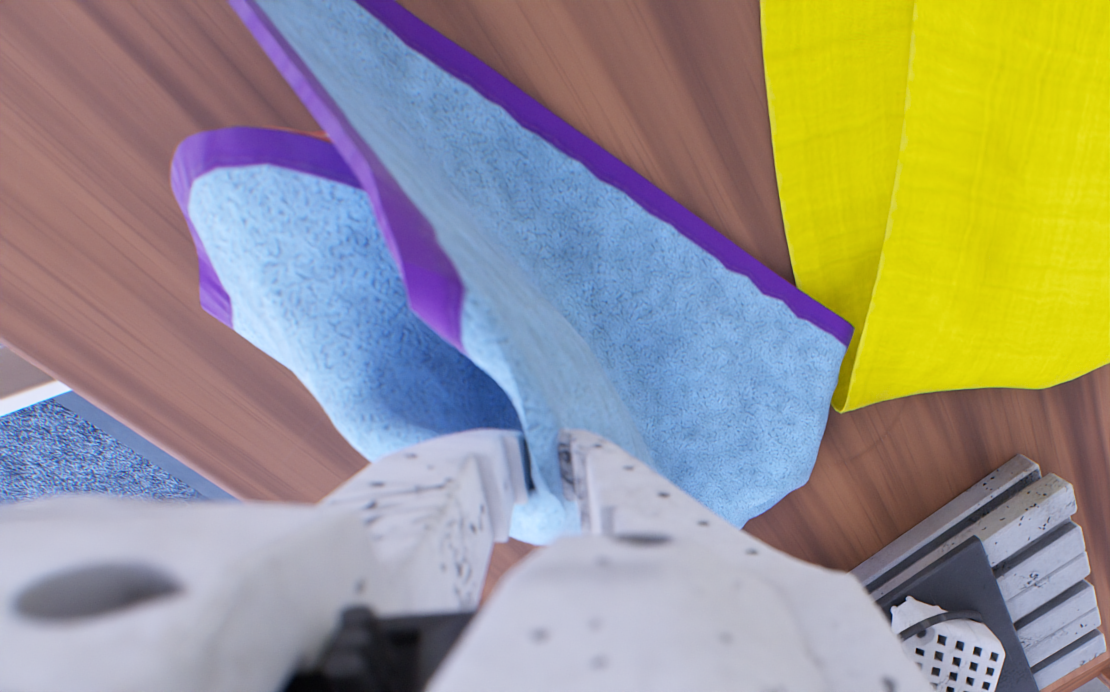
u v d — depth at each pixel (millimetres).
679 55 148
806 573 55
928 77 151
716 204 170
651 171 162
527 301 108
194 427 173
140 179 139
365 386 99
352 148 71
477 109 143
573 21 140
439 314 73
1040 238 182
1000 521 235
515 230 157
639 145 157
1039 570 251
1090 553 307
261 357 167
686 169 163
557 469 89
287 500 193
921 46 147
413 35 133
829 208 175
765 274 182
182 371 164
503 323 76
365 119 101
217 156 93
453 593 67
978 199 169
